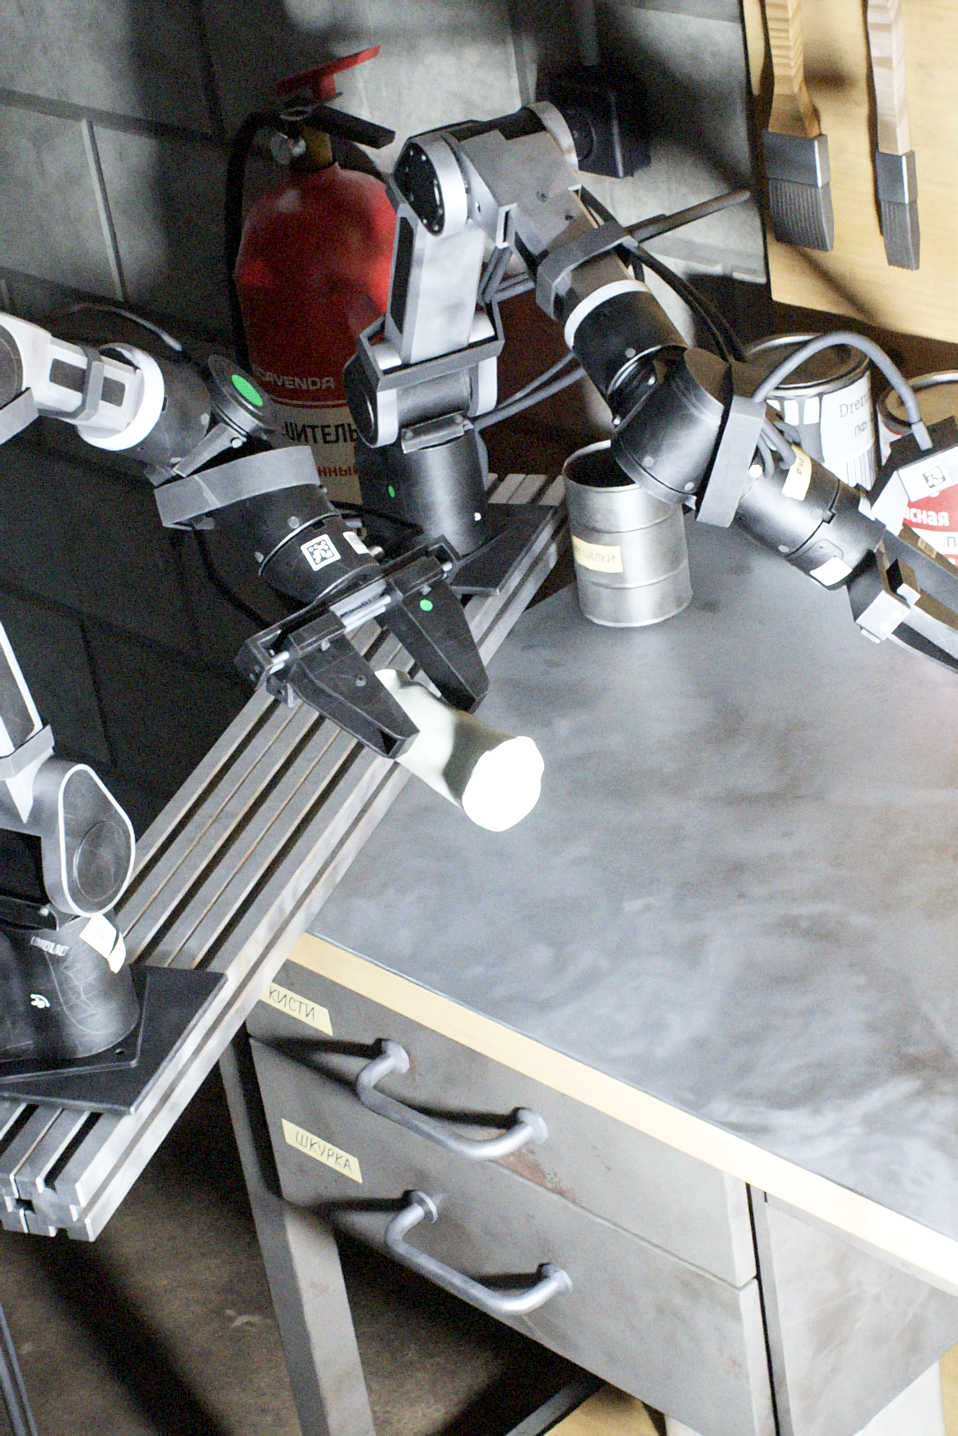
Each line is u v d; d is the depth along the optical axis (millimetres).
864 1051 1696
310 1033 1967
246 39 2660
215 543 3056
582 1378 2491
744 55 2246
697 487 1745
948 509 2091
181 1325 2896
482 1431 2715
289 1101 2029
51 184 2981
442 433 2142
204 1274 2957
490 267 2091
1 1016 1700
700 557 2235
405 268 2016
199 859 1891
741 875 1865
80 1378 2851
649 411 1726
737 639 2121
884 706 2015
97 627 3307
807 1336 1781
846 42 2134
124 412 1653
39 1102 1689
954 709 1999
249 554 1726
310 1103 2009
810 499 1738
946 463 1730
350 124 2438
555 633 2165
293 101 2481
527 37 2404
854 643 2093
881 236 2192
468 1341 2821
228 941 1807
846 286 2239
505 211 1868
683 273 2395
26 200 3026
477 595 2144
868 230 2198
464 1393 2761
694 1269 1768
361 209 2481
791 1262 1747
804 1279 1762
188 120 2772
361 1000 1902
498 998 1789
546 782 1991
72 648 3361
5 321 1550
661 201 2378
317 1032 1960
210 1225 3020
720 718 2031
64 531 3262
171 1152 3132
